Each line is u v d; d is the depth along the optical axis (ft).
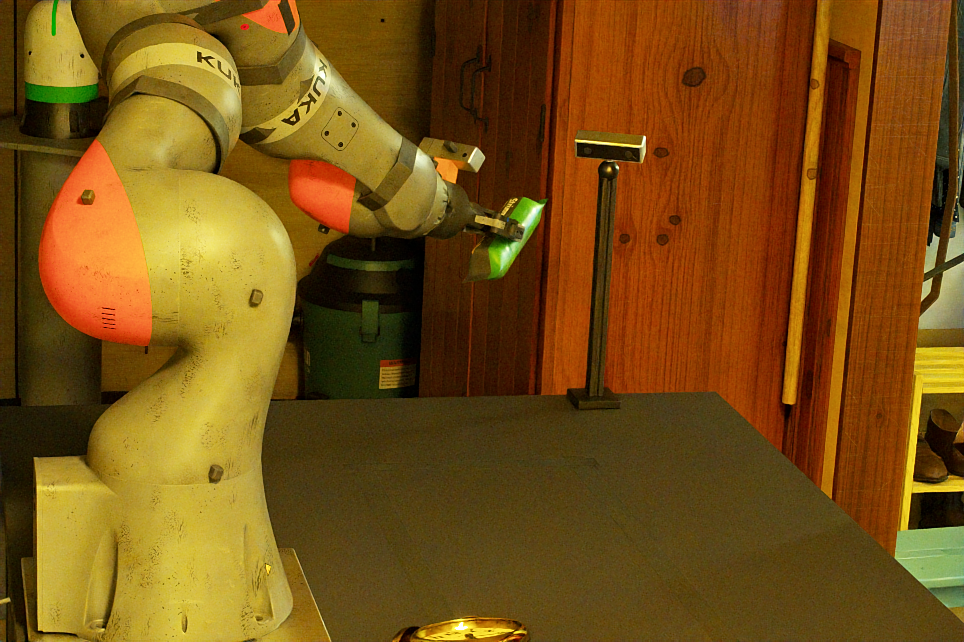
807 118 12.468
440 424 9.711
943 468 14.562
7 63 17.278
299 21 8.422
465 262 14.343
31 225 14.015
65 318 7.171
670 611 7.843
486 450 9.408
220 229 7.062
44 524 7.265
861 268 12.422
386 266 17.275
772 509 8.891
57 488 7.255
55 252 7.066
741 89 12.611
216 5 8.050
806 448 13.030
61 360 14.193
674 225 12.731
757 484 9.168
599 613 7.794
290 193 9.036
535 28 12.634
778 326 13.047
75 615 7.303
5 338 17.834
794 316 12.739
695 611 7.852
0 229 17.599
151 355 18.148
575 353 12.795
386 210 8.873
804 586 8.128
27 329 14.216
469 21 14.143
